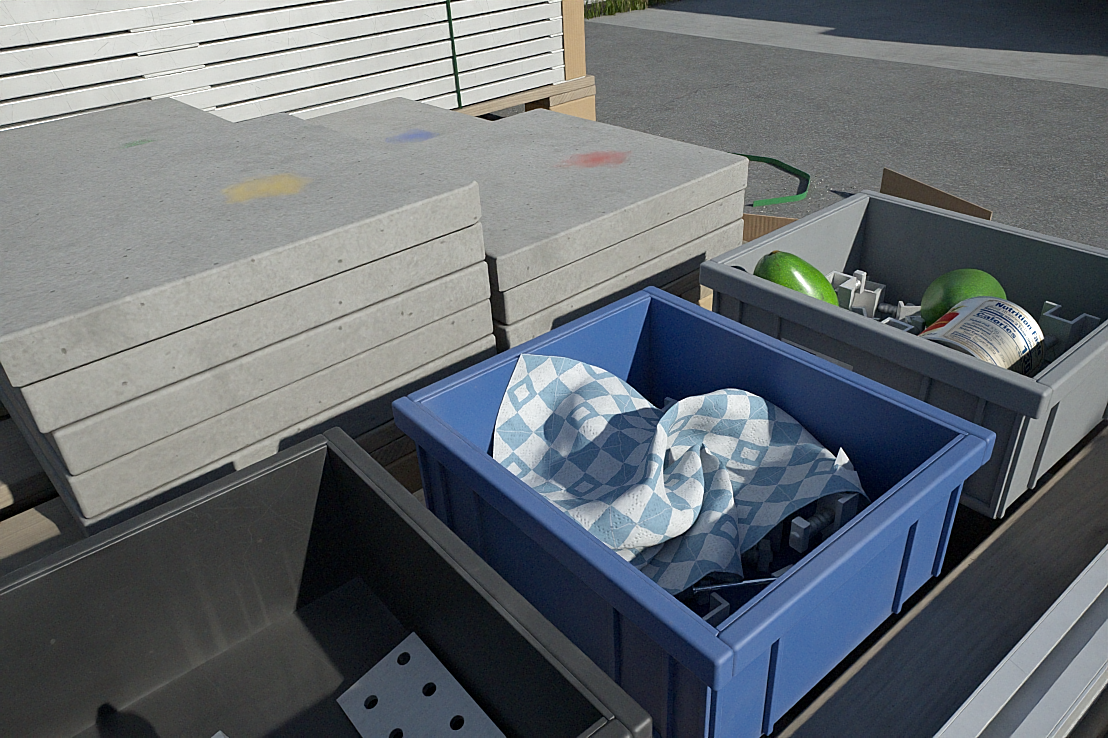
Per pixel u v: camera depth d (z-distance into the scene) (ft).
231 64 4.748
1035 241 2.474
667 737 1.522
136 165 2.808
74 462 1.982
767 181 5.604
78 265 2.096
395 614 1.863
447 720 1.583
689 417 1.968
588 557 1.454
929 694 1.671
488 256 2.688
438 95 5.729
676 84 8.046
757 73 8.234
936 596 1.882
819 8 11.136
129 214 2.398
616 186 3.153
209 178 2.646
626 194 3.073
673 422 1.911
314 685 1.731
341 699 1.676
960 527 2.725
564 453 2.027
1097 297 2.399
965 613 1.837
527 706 1.420
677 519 1.762
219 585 1.747
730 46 9.403
